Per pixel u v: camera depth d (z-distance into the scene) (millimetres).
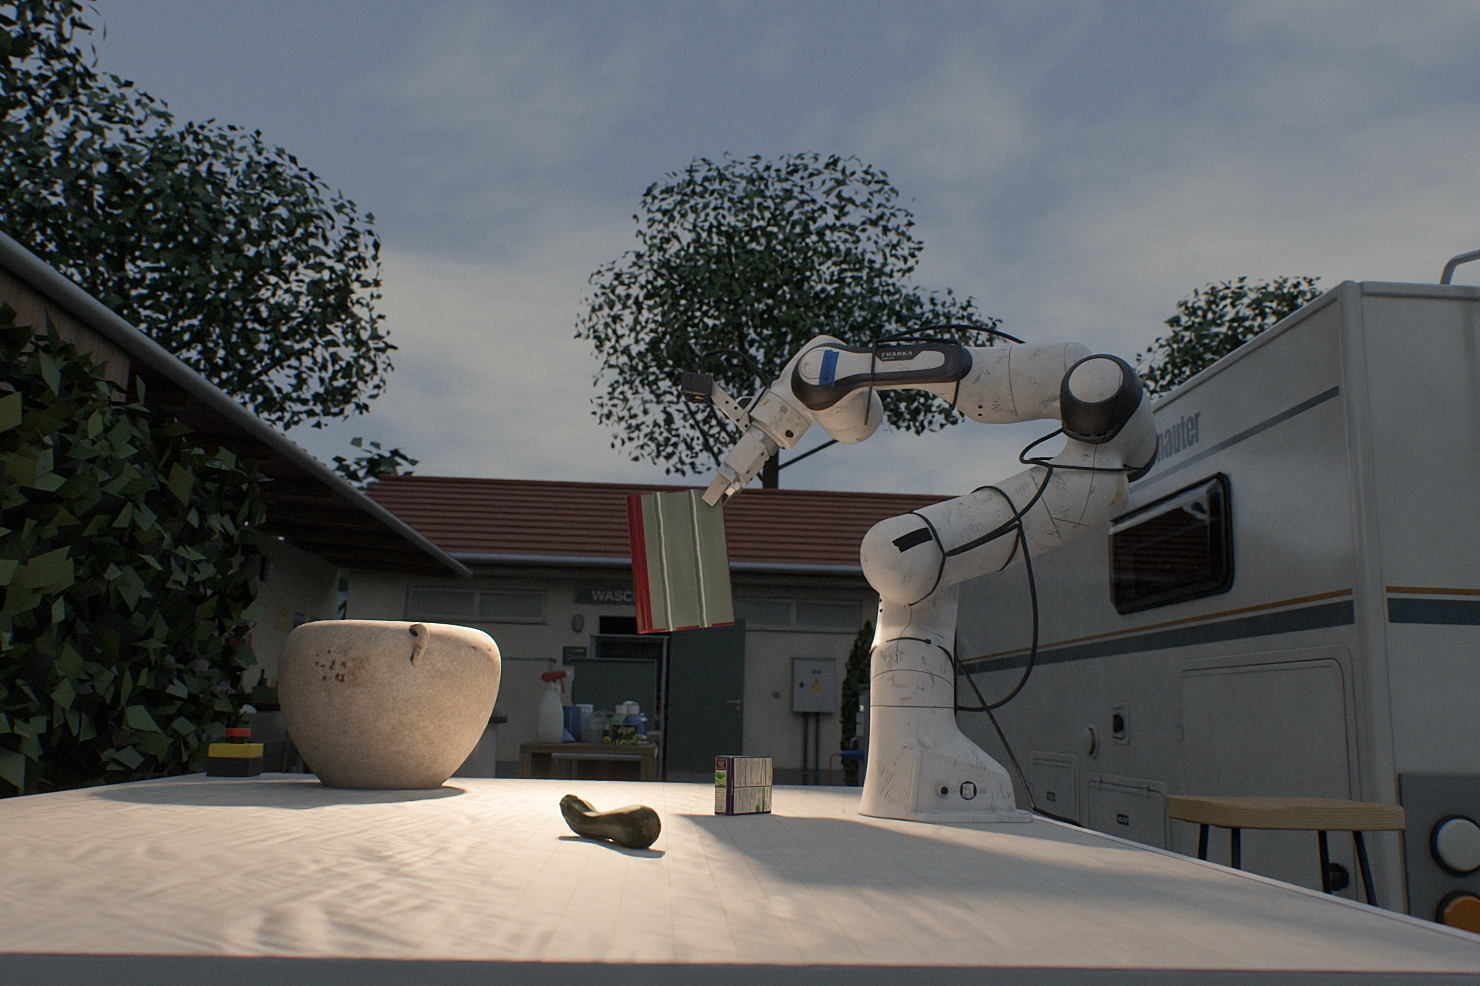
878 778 1530
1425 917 2735
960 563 1530
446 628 1802
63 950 589
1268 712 3312
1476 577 2901
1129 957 644
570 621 14499
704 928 697
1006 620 5968
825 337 1825
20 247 3745
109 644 2148
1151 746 4124
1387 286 3019
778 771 14307
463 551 14116
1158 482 4146
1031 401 1632
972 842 1235
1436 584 2892
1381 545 2901
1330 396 3068
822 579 14267
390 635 1742
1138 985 612
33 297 3956
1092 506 1512
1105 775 4529
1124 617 4413
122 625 2264
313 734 1746
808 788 2096
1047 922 750
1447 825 2755
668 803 1658
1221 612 3633
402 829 1212
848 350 1696
